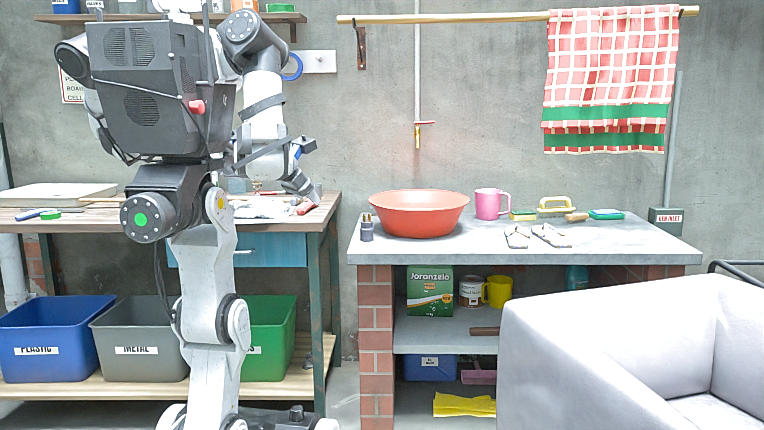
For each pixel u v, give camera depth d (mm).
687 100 2266
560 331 1232
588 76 1935
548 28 1961
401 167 2372
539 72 2265
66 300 2366
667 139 2303
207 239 1485
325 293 2512
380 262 1840
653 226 2115
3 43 2327
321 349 1964
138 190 1276
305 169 2391
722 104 2265
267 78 1256
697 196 2349
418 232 1973
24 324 2280
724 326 1435
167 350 2078
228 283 1555
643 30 1916
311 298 1923
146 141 1270
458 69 2274
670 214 2310
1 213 2041
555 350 1190
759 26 2196
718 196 2346
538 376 1253
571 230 2073
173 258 1924
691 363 1394
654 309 1426
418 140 2215
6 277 2457
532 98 2288
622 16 1907
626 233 2023
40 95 2368
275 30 2270
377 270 1889
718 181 2332
